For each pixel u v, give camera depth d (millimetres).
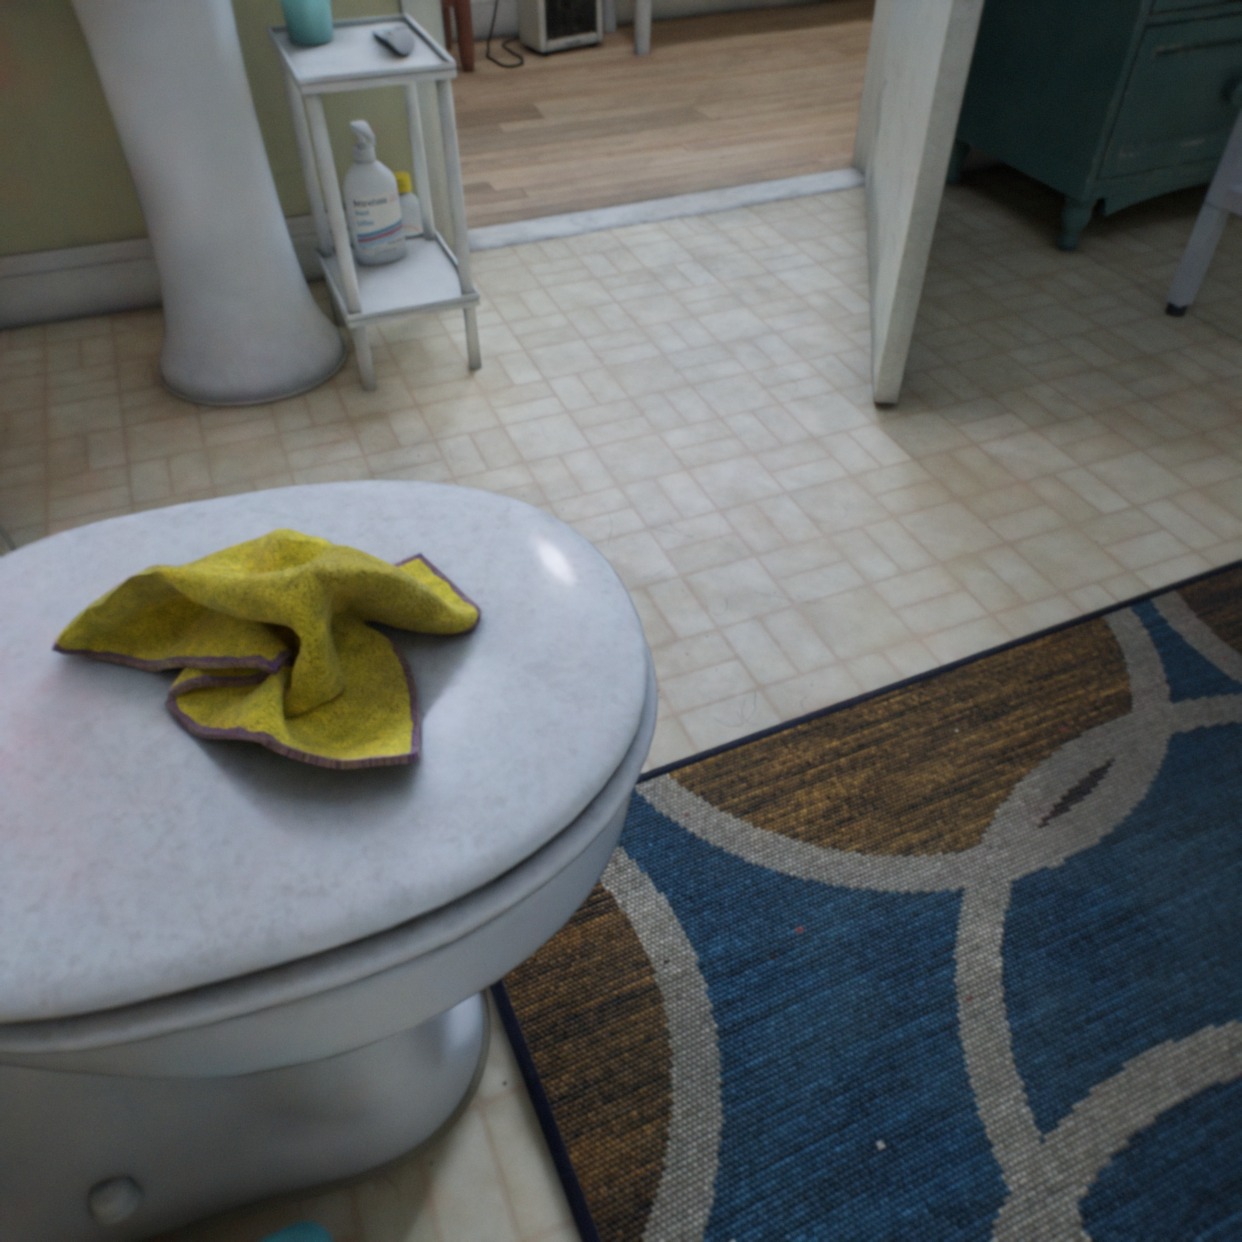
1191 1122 772
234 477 1397
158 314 1744
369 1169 750
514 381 1587
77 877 453
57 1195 679
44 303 1694
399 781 491
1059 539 1299
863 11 3242
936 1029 821
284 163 1710
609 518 1331
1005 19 1903
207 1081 652
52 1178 668
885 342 1452
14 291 1666
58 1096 617
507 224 2026
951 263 1898
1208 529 1313
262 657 503
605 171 2244
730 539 1299
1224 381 1582
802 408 1529
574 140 2387
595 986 847
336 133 1712
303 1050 486
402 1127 737
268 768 497
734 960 864
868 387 1574
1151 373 1601
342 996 468
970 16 1175
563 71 2783
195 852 462
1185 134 1849
